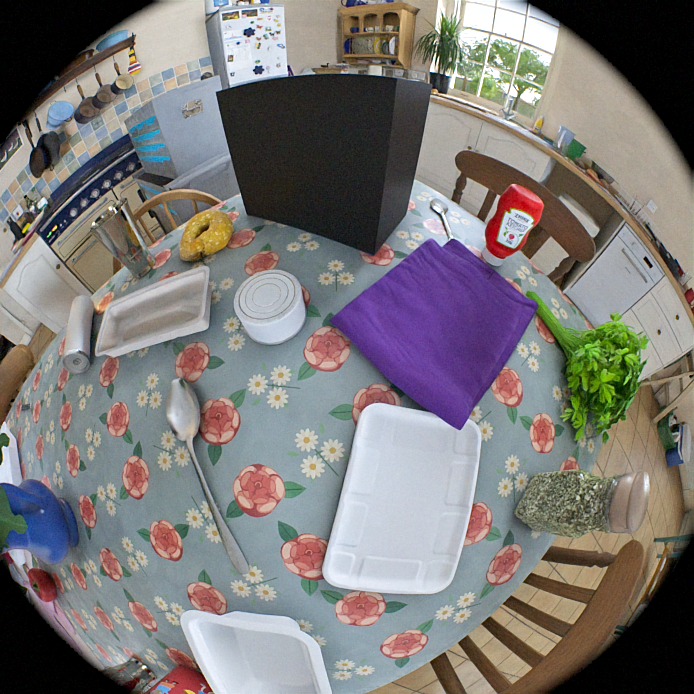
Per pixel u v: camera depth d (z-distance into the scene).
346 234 0.355
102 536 0.167
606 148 0.509
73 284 0.913
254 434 0.254
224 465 0.237
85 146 0.566
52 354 0.290
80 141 0.497
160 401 0.265
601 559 0.130
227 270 0.356
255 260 0.364
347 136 0.210
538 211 0.241
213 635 0.111
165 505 0.209
